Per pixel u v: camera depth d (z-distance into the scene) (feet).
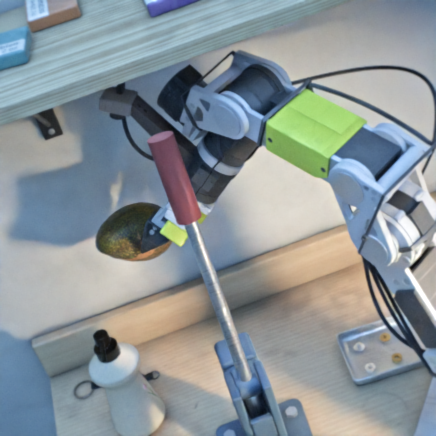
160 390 4.032
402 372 3.774
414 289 2.907
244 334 3.395
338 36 3.658
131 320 4.179
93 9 3.058
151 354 4.219
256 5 2.775
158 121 3.247
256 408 3.099
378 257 2.862
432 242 2.969
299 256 4.213
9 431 4.503
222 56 3.577
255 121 2.912
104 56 2.765
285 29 3.578
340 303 4.169
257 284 4.249
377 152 2.772
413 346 3.114
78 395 4.133
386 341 3.904
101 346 3.536
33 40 2.985
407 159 2.736
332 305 4.172
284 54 3.643
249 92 2.920
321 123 2.848
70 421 4.023
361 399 3.719
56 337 4.132
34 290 4.023
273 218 4.131
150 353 4.225
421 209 2.800
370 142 2.801
